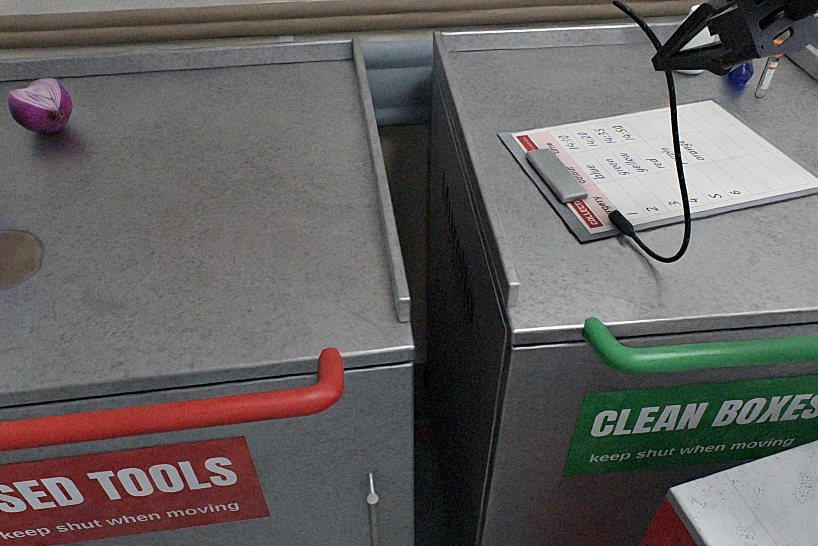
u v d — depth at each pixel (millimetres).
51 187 739
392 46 1049
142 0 975
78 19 976
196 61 955
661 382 645
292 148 799
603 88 913
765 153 778
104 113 866
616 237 668
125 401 554
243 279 624
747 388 666
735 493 586
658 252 650
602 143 797
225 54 954
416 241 1359
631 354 520
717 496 584
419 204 1294
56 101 800
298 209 706
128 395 551
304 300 602
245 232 677
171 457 617
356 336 569
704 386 656
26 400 535
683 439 723
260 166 769
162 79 939
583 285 615
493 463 725
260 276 627
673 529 599
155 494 657
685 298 602
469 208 758
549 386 632
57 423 473
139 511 674
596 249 654
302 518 733
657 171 751
